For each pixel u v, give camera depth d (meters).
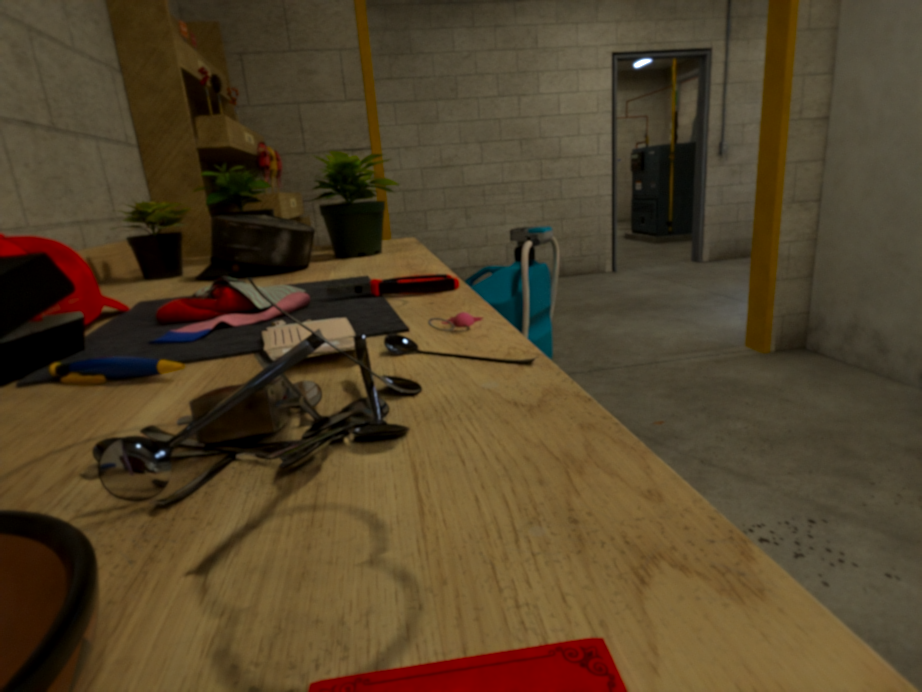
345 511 0.284
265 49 2.326
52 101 1.236
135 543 0.271
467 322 0.632
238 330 0.684
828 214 2.883
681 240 8.116
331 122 2.443
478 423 0.376
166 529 0.281
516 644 0.194
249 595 0.229
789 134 2.817
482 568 0.234
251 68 2.336
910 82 2.378
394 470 0.322
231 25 2.283
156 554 0.261
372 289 0.833
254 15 2.287
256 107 2.377
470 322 0.634
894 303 2.575
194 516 0.290
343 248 1.381
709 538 0.242
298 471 0.329
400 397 0.434
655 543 0.241
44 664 0.121
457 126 5.422
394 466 0.326
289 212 2.008
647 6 5.427
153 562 0.255
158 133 1.683
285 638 0.205
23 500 0.321
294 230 1.171
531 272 2.436
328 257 1.447
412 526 0.267
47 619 0.161
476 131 5.464
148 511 0.299
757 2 5.595
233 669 0.193
